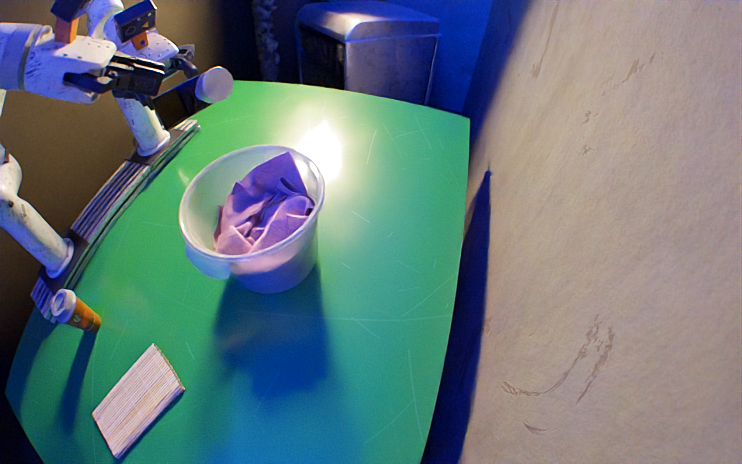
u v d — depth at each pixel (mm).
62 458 200
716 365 77
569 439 210
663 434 99
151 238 562
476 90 1723
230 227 445
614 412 168
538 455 245
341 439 374
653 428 112
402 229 629
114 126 757
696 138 131
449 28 1857
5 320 338
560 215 405
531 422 297
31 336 334
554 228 418
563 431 227
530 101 638
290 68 1847
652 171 199
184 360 416
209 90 246
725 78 76
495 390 445
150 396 356
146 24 259
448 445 539
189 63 325
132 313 449
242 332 465
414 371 450
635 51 210
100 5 259
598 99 316
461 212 673
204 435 344
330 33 1168
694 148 135
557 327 331
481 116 1356
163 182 674
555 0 465
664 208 178
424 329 496
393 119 902
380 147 801
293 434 371
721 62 74
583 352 256
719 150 102
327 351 461
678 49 130
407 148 808
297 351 456
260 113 891
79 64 130
